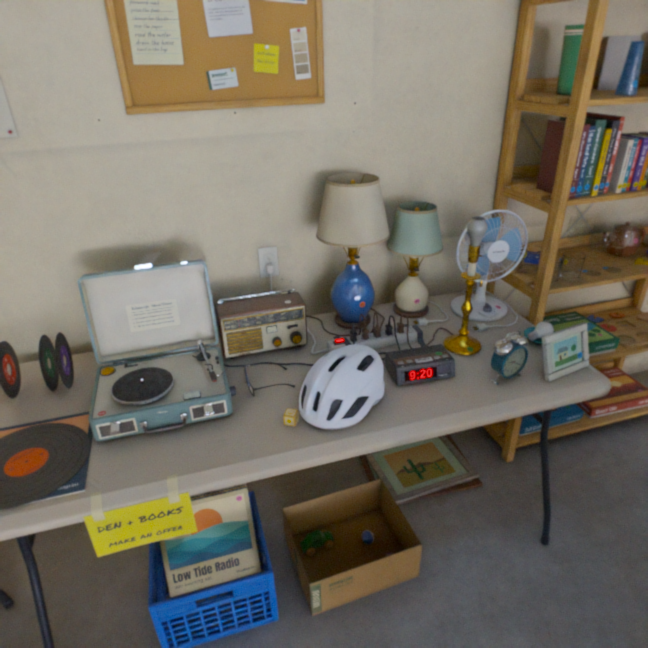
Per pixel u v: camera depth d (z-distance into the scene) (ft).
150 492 3.829
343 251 6.270
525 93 5.812
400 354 5.035
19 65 4.462
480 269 5.736
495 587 5.588
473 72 5.702
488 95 5.881
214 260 5.833
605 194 5.640
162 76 4.799
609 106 6.425
